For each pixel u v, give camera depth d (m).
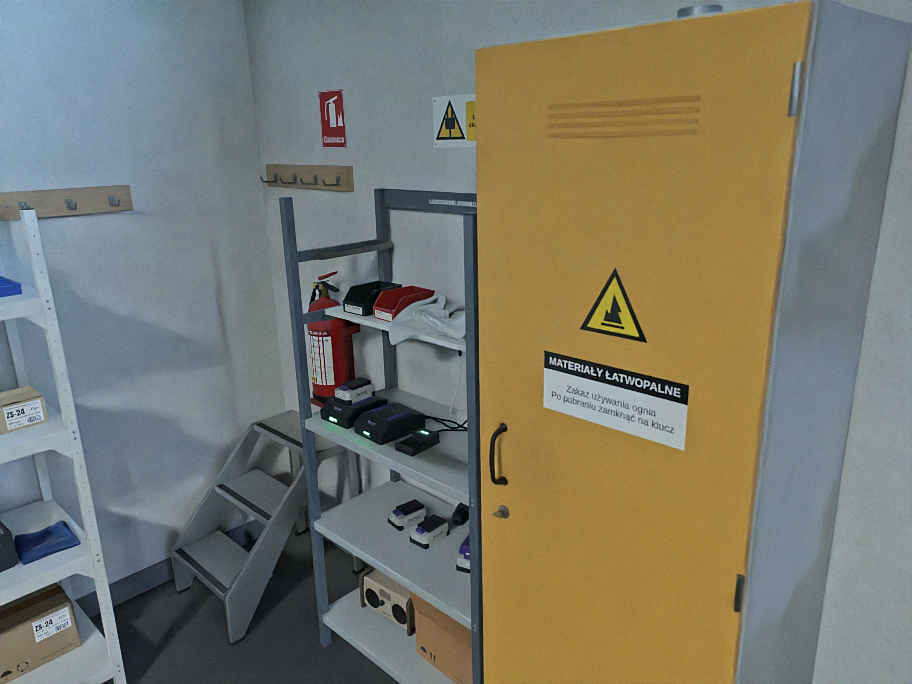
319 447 2.722
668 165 1.095
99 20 2.384
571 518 1.408
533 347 1.377
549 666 1.555
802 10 0.920
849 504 1.522
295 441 2.781
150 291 2.673
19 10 2.222
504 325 1.419
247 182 2.873
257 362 3.066
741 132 1.007
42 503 2.489
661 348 1.176
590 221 1.218
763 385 1.070
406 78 2.184
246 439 2.949
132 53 2.475
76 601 2.694
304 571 2.983
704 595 1.226
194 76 2.642
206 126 2.709
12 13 2.211
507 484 1.519
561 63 1.190
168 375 2.787
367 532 2.314
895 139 1.316
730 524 1.159
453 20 1.999
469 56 1.987
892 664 1.538
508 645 1.640
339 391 2.236
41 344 2.440
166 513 2.894
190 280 2.778
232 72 2.744
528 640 1.585
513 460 1.489
